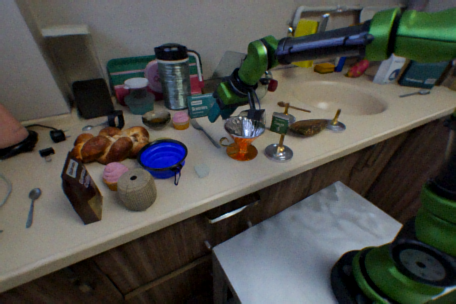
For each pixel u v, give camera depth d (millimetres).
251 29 978
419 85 1029
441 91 1006
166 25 814
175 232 566
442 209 280
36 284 458
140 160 500
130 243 507
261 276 508
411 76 1027
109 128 570
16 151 584
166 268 678
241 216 705
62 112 722
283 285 492
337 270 477
